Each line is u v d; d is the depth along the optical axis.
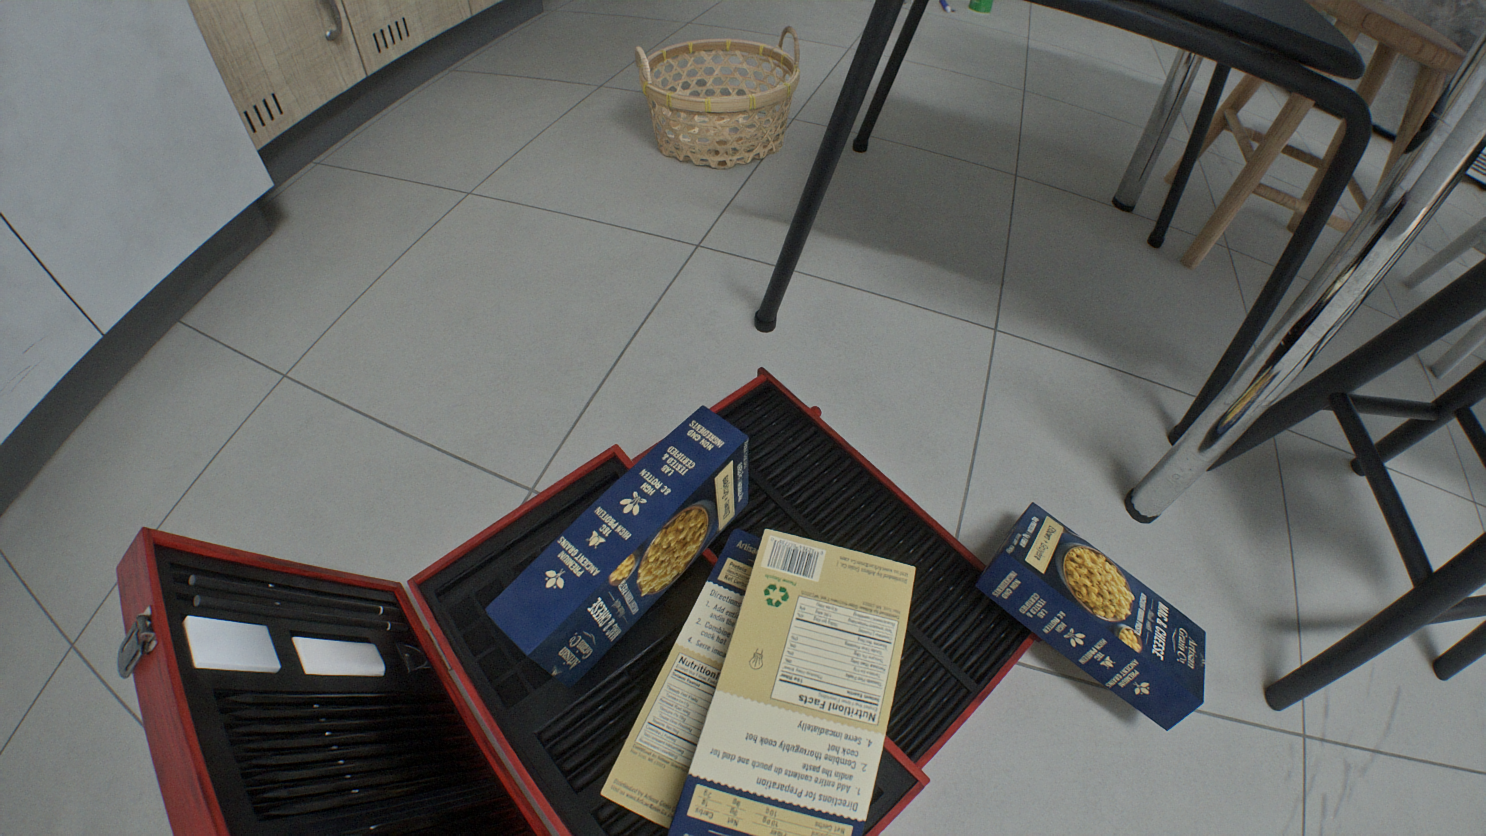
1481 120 0.218
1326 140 1.307
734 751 0.323
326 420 0.625
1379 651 0.373
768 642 0.362
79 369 0.580
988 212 0.907
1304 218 0.419
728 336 0.723
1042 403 0.681
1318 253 0.937
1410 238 0.284
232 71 0.721
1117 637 0.429
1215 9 0.352
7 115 0.378
